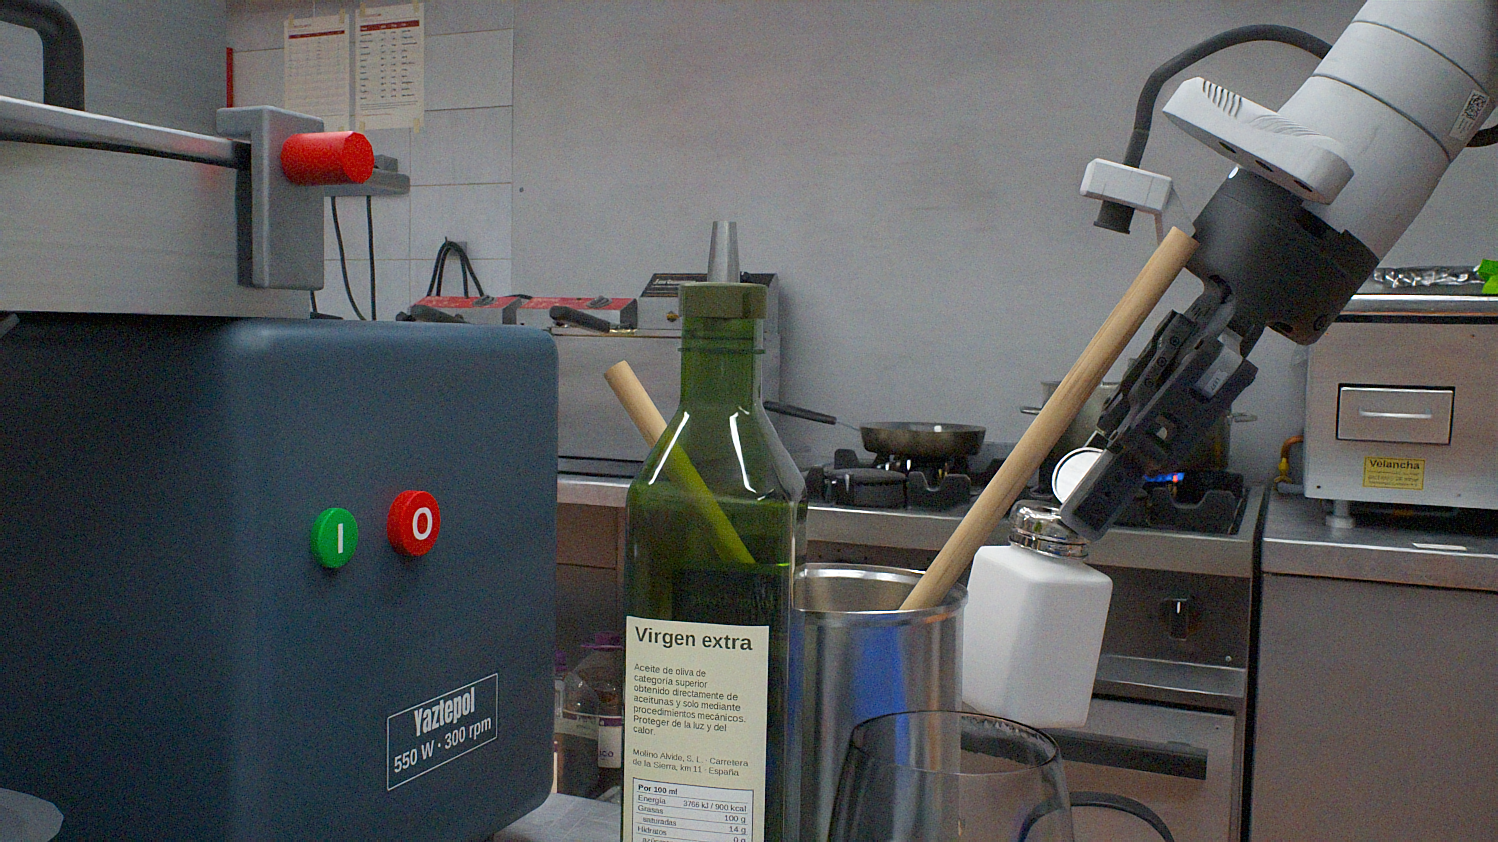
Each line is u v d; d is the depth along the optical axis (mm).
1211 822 1747
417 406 523
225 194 441
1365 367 1731
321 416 472
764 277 2772
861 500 2047
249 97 3404
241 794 453
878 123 2735
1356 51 546
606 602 3059
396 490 513
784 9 2804
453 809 559
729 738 443
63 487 477
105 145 408
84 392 470
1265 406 2465
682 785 448
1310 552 1684
